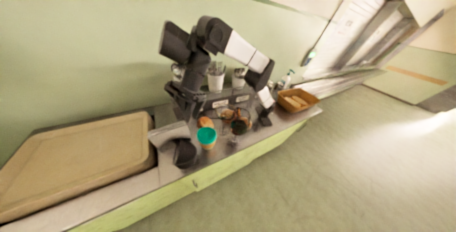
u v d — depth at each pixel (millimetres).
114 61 445
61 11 307
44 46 335
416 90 3122
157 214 899
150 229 831
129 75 506
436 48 2702
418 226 1039
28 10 282
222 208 984
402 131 2200
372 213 1080
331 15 826
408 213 1114
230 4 490
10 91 365
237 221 931
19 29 295
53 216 295
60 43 346
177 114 598
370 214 1072
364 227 991
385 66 3481
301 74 1294
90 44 380
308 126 1944
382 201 1174
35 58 343
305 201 1097
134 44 437
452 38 2507
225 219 931
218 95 680
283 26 704
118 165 383
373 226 1003
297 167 1357
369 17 1346
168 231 836
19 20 286
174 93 270
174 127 439
